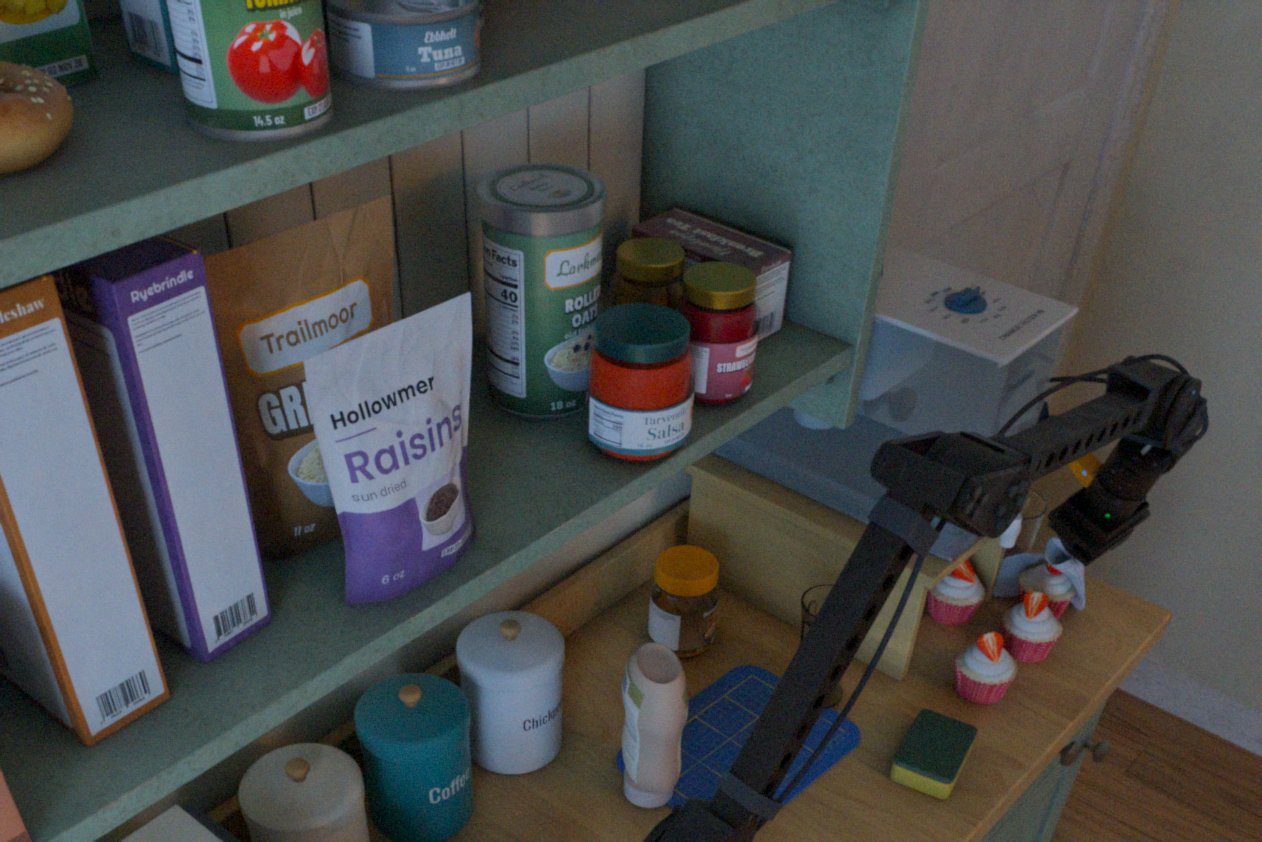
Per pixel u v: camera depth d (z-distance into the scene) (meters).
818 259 1.179
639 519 1.592
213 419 0.763
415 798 1.235
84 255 0.583
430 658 1.399
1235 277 2.276
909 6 1.006
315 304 0.856
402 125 0.684
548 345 1.042
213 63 0.621
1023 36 1.782
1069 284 2.325
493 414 1.095
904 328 1.273
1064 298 2.344
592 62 0.768
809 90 1.099
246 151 0.634
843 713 1.035
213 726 0.807
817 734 1.409
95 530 0.720
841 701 1.453
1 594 0.747
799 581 1.506
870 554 0.993
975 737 1.375
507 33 0.788
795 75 1.101
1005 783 1.363
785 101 1.120
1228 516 2.506
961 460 1.034
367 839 1.201
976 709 1.448
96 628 0.752
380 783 1.234
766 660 1.503
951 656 1.515
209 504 0.789
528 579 1.470
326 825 1.121
